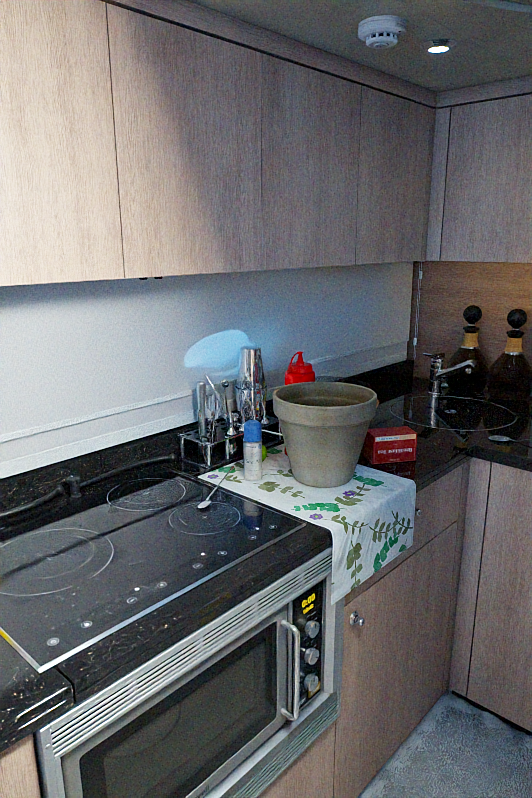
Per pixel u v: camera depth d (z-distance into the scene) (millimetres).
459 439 1720
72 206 1048
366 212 1711
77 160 1039
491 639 1778
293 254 1509
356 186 1653
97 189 1078
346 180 1615
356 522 1245
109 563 1060
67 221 1046
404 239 1892
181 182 1212
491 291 2211
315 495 1347
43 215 1013
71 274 1070
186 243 1250
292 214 1479
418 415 1956
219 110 1250
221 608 979
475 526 1737
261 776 1165
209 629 968
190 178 1227
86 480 1399
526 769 1680
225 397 1650
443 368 2407
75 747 823
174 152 1186
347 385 1486
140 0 1072
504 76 1700
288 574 1108
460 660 1869
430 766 1693
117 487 1385
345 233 1655
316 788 1372
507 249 1829
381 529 1331
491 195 1829
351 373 2176
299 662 1137
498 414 1964
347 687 1395
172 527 1192
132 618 908
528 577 1657
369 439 1536
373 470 1490
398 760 1709
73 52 1000
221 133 1266
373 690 1504
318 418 1285
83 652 840
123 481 1432
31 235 1004
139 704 899
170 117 1164
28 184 984
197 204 1253
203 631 956
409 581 1546
